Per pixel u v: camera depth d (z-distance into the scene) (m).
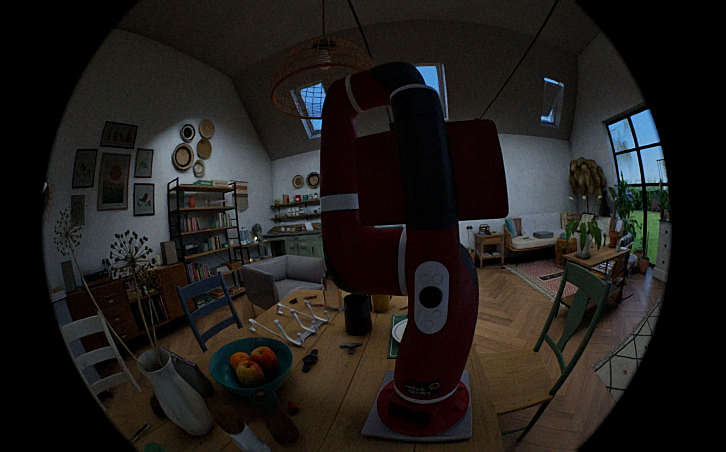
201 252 2.458
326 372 0.497
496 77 2.510
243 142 3.695
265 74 3.025
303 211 4.487
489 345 1.314
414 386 0.268
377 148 0.343
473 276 0.313
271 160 4.694
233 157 3.444
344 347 0.627
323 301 1.045
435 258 0.267
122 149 1.169
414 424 0.261
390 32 2.328
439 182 0.261
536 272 2.456
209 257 2.828
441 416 0.260
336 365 0.530
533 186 3.310
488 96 2.870
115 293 0.877
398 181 0.334
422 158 0.263
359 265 0.383
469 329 0.277
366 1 1.680
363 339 0.670
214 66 2.420
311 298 1.093
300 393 0.403
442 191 0.262
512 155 3.383
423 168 0.264
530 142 3.207
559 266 2.293
